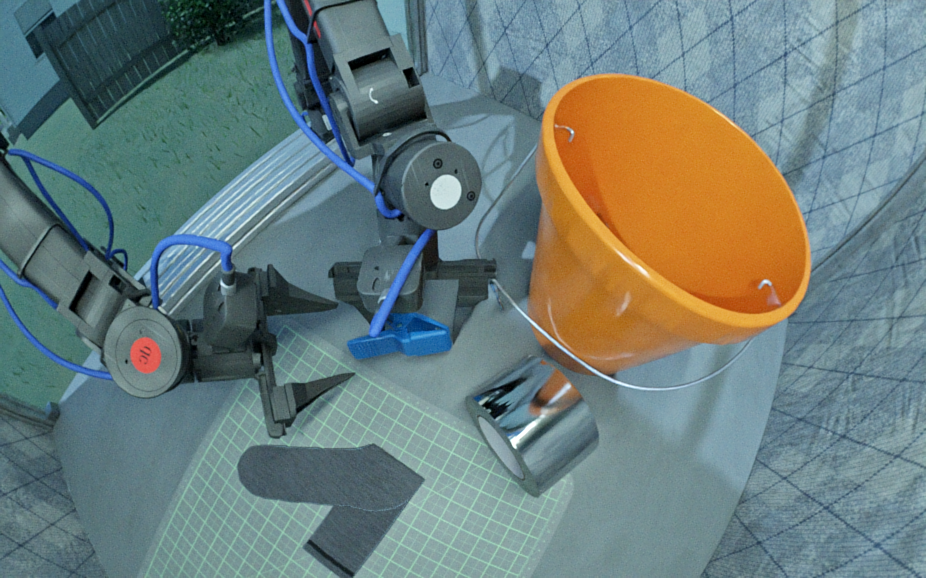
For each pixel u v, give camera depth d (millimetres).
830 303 321
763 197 243
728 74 334
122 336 155
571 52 497
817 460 207
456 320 354
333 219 534
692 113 279
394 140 236
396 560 301
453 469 357
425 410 391
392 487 342
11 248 109
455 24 601
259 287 315
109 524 260
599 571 286
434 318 452
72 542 188
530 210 540
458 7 563
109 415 353
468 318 452
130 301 184
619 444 365
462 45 634
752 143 241
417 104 260
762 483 281
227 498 321
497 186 565
